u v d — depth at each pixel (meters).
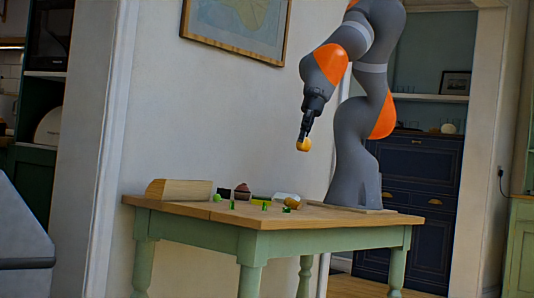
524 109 5.579
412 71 6.189
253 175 2.747
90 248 2.093
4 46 3.481
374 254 5.795
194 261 2.497
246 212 2.014
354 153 2.648
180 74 2.360
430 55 6.100
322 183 3.186
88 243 2.091
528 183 5.339
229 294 2.681
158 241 2.338
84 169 2.131
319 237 2.160
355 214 2.447
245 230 1.906
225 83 2.560
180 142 2.387
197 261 2.510
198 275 2.521
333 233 2.230
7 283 1.701
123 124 2.140
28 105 2.760
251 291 1.893
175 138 2.365
